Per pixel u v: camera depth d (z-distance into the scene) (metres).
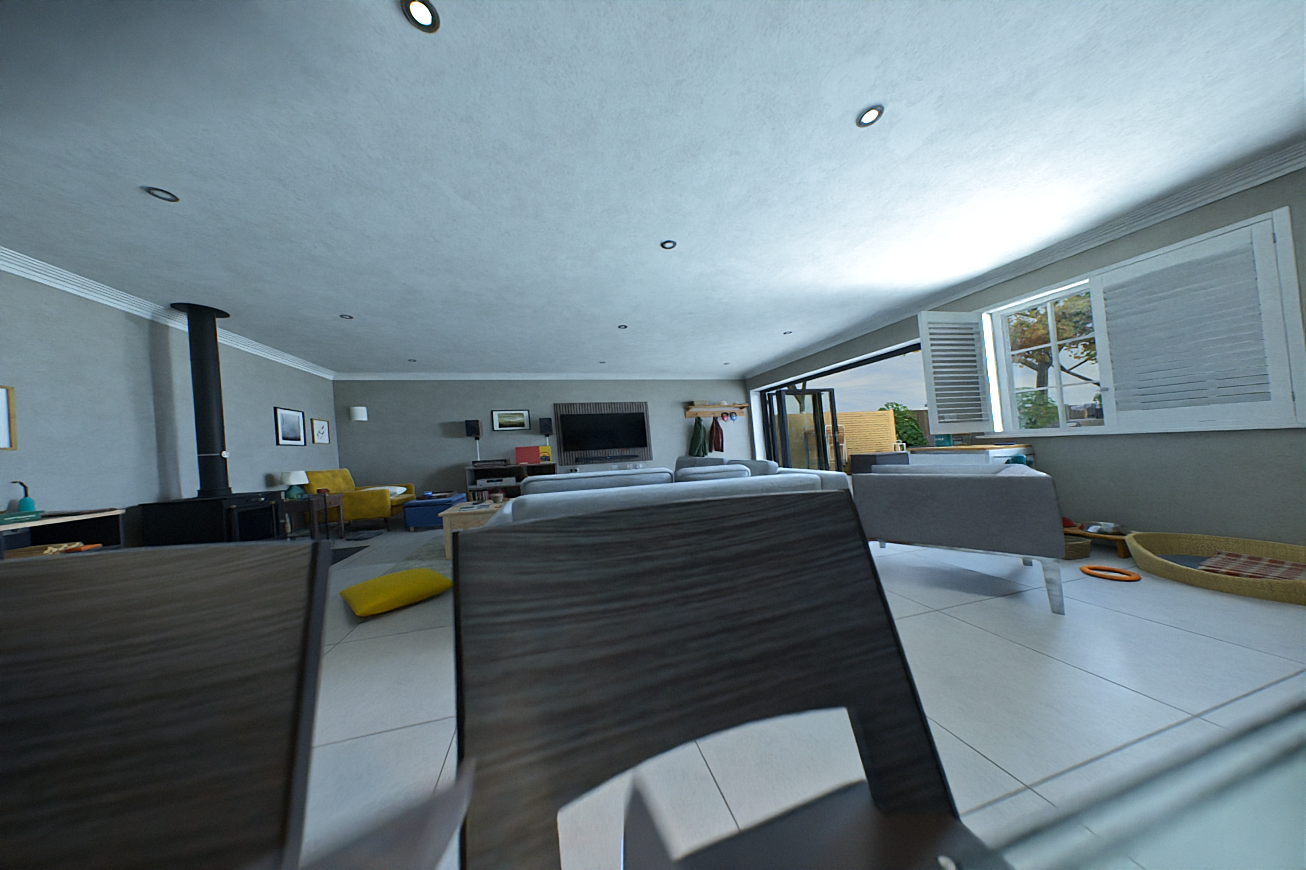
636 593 0.375
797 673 0.389
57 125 1.106
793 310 3.014
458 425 4.695
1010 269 2.414
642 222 1.732
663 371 5.174
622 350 3.960
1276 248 1.568
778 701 0.378
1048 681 1.010
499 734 0.283
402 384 4.549
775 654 0.392
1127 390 2.003
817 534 0.432
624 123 1.201
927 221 1.847
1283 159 1.509
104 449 2.077
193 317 2.367
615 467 5.193
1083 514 2.213
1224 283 1.706
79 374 1.995
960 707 0.932
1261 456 1.642
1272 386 1.606
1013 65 1.077
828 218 1.778
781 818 0.358
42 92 1.010
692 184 1.498
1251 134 1.388
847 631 0.403
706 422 5.593
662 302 2.703
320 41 0.923
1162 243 1.851
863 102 1.170
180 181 1.344
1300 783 0.696
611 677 0.339
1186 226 1.779
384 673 1.215
